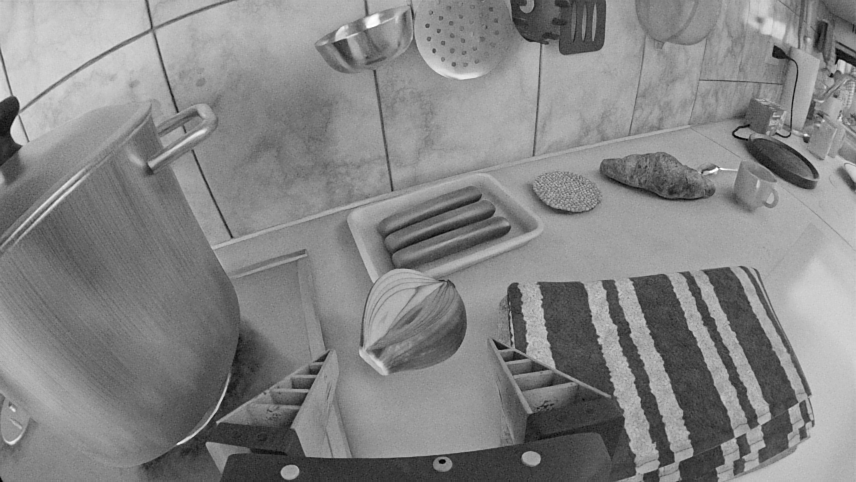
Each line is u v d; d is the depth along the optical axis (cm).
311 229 37.4
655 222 34.6
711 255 29.8
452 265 28.9
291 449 10.1
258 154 32.3
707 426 14.9
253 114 29.8
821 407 14.0
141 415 12.1
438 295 23.7
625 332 21.4
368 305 21.9
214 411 20.5
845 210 33.1
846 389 13.7
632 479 14.0
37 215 6.7
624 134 50.2
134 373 11.7
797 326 20.8
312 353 24.4
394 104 34.9
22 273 6.3
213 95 27.0
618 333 21.4
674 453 14.2
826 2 48.5
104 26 17.8
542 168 44.4
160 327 13.3
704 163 42.5
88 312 9.4
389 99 34.3
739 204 36.2
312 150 34.5
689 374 17.9
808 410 12.9
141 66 22.0
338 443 19.1
